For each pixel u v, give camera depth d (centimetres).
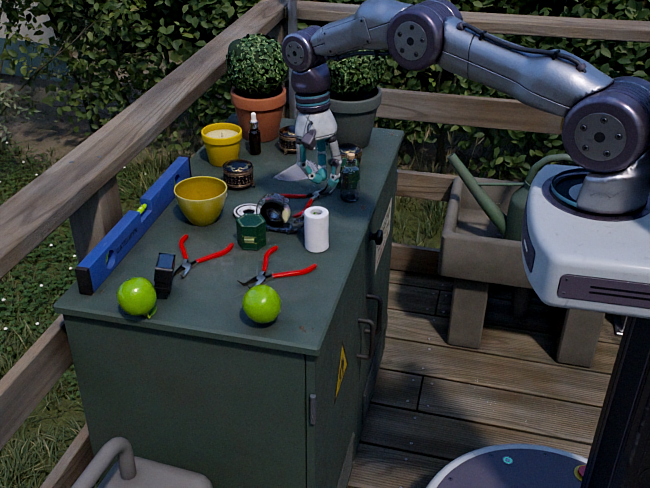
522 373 217.9
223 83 428.3
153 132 146.3
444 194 242.1
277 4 221.6
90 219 134.2
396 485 183.3
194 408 128.9
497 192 233.4
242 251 136.2
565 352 218.9
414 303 246.4
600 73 96.8
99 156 132.8
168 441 135.2
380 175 162.8
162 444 136.1
